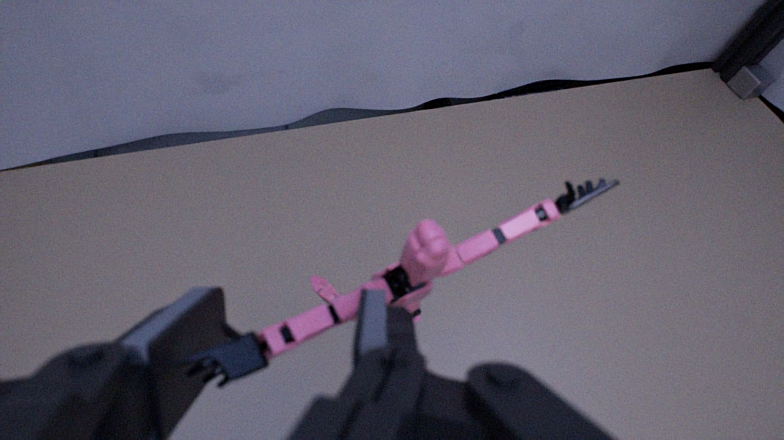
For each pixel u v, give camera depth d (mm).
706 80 537
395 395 67
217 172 376
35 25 280
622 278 372
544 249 377
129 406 79
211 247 339
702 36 514
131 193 354
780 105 524
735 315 367
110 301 308
